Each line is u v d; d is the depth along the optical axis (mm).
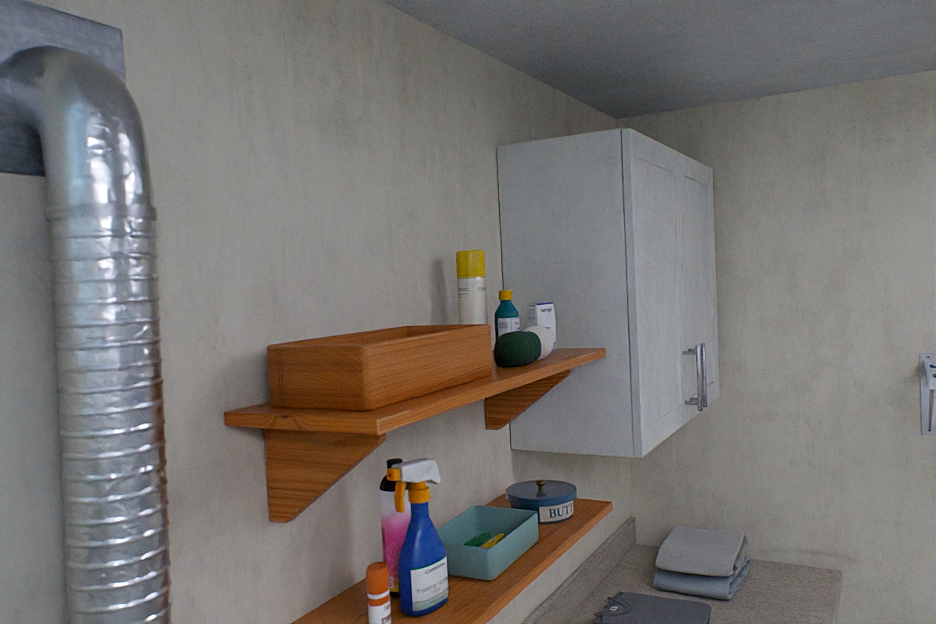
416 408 983
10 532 786
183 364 976
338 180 1255
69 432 773
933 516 2184
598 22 1550
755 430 2394
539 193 1713
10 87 788
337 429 937
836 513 2302
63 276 767
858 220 2218
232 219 1053
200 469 997
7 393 785
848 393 2263
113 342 771
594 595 2174
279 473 1083
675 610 1984
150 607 799
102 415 769
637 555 2462
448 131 1571
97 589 773
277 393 1032
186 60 991
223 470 1031
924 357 2162
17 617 792
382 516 1209
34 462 808
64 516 792
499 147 1752
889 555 2244
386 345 997
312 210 1198
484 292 1480
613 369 1660
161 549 812
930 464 2178
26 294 804
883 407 2222
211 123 1024
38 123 775
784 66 1977
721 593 2090
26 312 804
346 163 1275
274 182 1125
